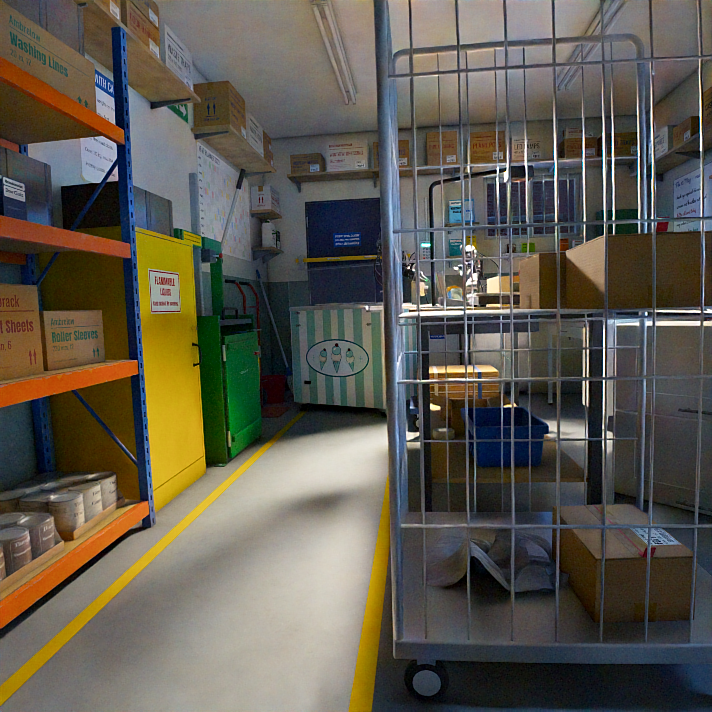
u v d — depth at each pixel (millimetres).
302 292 5576
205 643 1320
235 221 4619
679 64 3937
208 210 4006
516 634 1062
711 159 3899
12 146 1965
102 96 2619
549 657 1026
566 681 1134
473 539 1453
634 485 2201
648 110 4922
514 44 1567
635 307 1010
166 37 2758
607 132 5092
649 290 1003
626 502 2154
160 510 2257
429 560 1396
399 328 1542
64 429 2199
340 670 1205
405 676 1096
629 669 1159
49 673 1207
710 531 1839
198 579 1651
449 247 5198
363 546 1854
